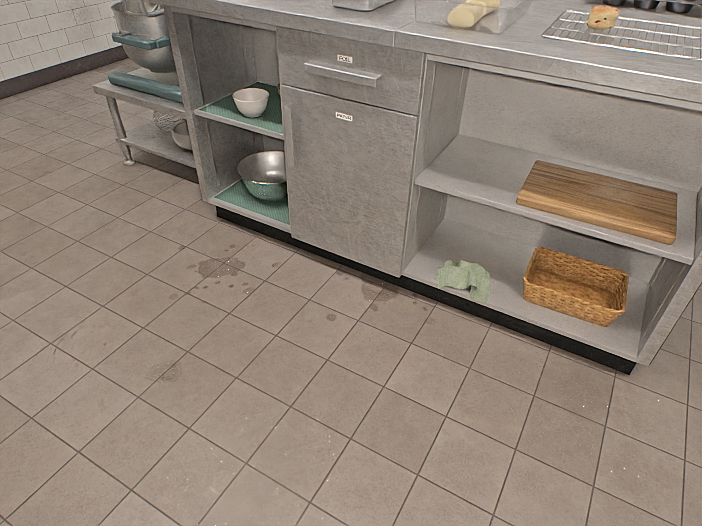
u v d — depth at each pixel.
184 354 1.556
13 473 1.249
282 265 1.905
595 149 1.531
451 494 1.228
